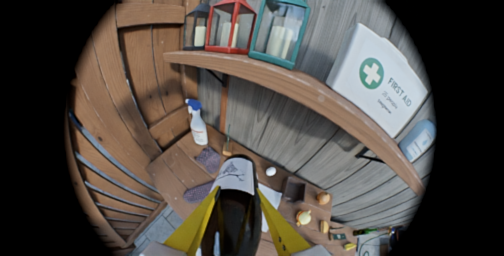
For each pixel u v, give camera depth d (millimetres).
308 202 454
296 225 355
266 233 323
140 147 373
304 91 133
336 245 409
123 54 150
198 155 555
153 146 460
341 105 111
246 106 538
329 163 450
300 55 283
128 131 285
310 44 246
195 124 507
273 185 516
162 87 412
